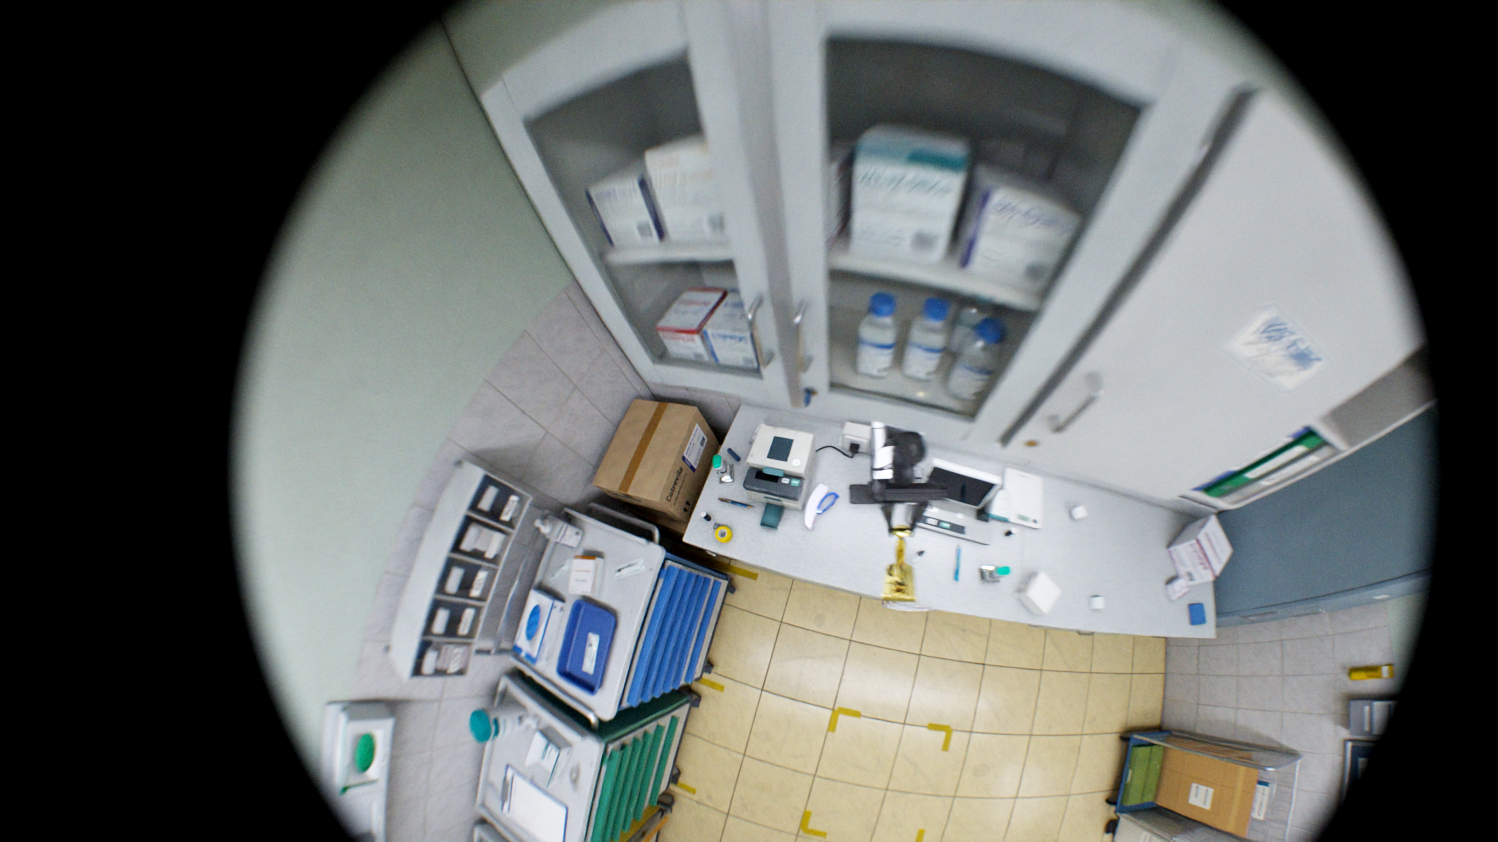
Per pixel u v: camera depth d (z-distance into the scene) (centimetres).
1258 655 80.3
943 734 142.0
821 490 109.0
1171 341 26.0
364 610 28.5
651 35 11.6
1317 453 25.9
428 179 24.7
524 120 16.5
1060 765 126.0
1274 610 57.7
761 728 144.2
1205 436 34.8
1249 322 18.3
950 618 172.0
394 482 38.4
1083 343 34.0
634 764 79.6
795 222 29.4
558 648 77.4
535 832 45.4
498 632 65.2
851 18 11.1
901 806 123.2
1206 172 11.2
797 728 144.9
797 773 132.9
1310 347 14.6
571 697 70.0
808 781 130.9
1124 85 9.3
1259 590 66.6
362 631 26.9
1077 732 134.3
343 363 22.1
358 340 24.2
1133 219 17.9
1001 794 122.1
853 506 108.6
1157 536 101.1
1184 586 86.6
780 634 168.5
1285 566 57.1
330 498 22.4
